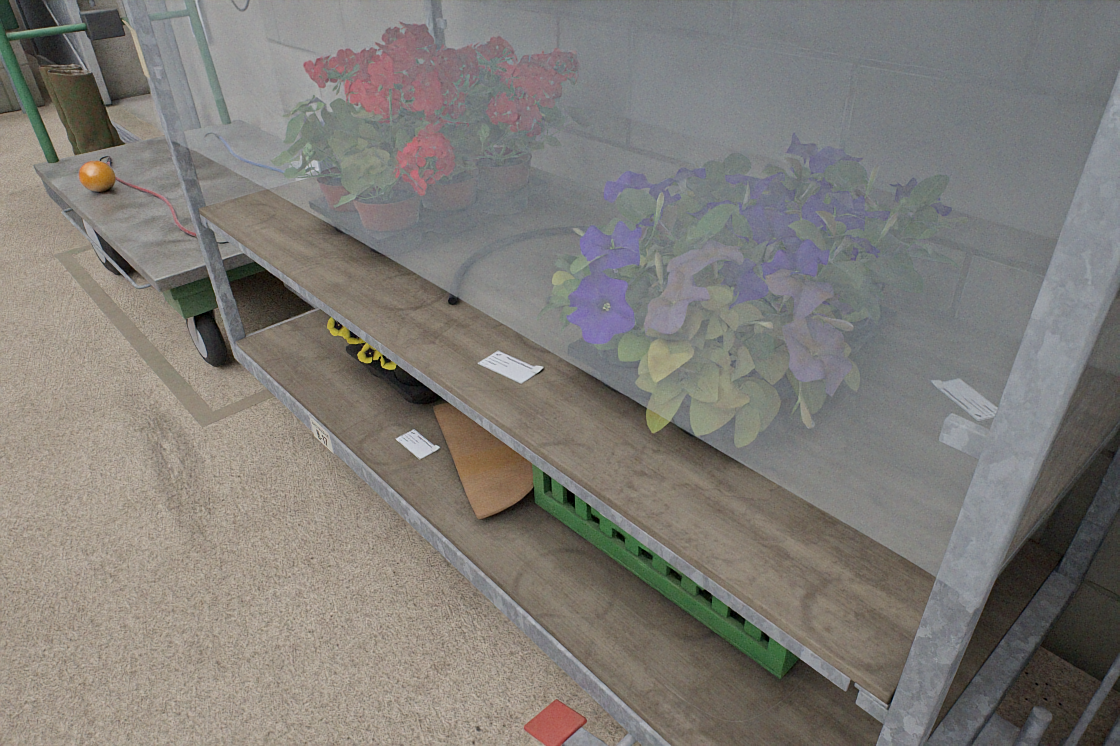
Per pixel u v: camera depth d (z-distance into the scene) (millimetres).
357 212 1202
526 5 1401
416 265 1133
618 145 1368
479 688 1099
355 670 1129
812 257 707
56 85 2504
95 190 1934
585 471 746
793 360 675
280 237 1231
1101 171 315
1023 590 947
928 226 800
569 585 973
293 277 1120
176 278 1563
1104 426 782
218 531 1371
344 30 1915
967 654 875
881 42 959
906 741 534
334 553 1320
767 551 655
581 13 1310
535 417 820
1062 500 1019
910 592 616
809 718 816
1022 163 894
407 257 1157
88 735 1055
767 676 859
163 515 1409
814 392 718
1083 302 340
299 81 2214
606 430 798
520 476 1133
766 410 713
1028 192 902
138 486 1476
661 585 939
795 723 812
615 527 963
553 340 948
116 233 1736
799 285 684
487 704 1078
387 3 1728
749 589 622
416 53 1154
